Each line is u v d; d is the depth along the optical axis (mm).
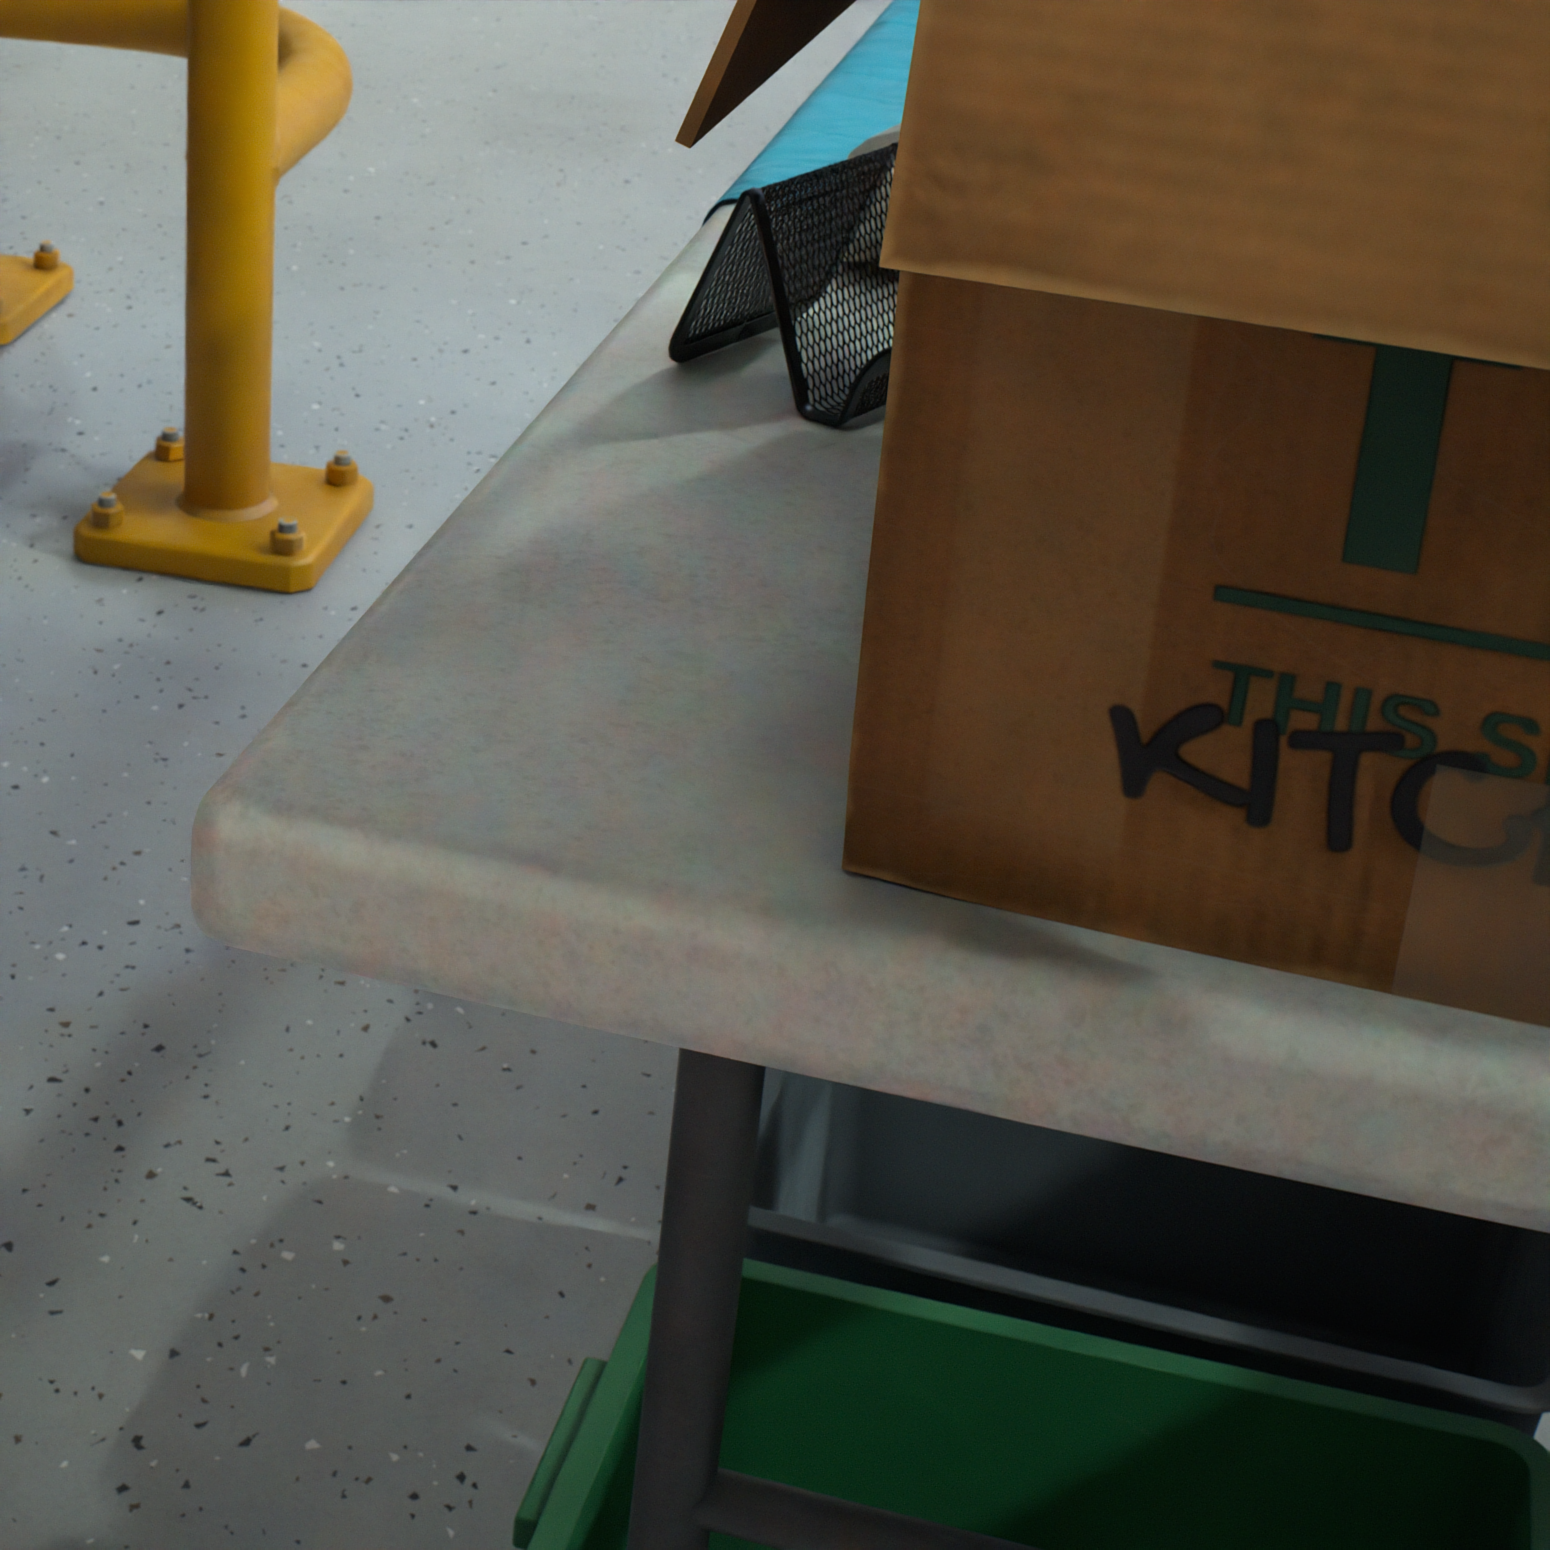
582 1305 1733
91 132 4105
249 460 2743
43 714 2449
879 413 1021
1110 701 678
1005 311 660
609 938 721
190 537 2717
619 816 751
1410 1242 1609
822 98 1410
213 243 2665
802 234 1065
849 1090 1724
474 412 3110
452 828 744
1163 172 590
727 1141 831
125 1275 1758
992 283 603
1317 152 578
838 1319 1394
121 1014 2027
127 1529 1553
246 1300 1737
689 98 4321
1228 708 666
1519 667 634
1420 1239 1606
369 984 2065
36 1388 1660
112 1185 1843
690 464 975
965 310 664
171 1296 1739
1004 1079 691
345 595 2676
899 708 702
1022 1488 1381
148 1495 1578
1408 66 571
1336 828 663
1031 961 687
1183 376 647
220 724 2436
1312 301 578
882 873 718
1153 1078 675
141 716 2448
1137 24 592
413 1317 1722
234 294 2679
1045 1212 1696
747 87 722
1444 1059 650
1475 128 565
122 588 2685
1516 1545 1252
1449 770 647
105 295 3452
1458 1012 663
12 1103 1925
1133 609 669
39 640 2582
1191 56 587
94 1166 1861
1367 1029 659
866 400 1009
